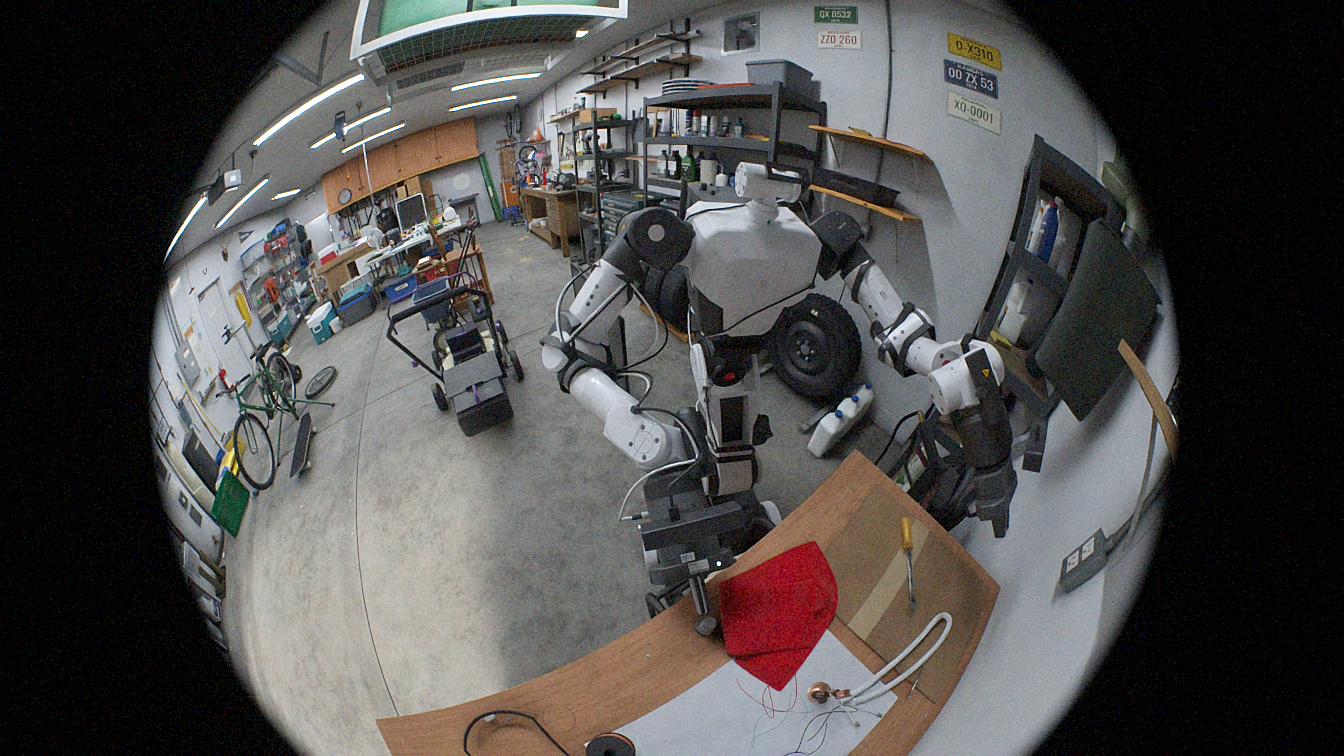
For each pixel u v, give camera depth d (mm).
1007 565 371
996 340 751
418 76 810
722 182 1673
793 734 257
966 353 320
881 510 542
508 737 239
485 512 1394
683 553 405
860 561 469
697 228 555
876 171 1181
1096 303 159
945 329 1253
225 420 1117
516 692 306
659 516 418
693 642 394
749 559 498
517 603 1083
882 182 1202
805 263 551
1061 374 283
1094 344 185
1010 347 728
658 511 420
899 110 874
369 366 2282
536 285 3318
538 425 1836
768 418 1902
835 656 349
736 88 1158
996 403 252
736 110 1665
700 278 587
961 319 1149
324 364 2342
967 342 337
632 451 445
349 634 702
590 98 2905
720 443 870
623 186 2911
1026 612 197
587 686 333
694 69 1678
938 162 879
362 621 792
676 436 464
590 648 976
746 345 793
